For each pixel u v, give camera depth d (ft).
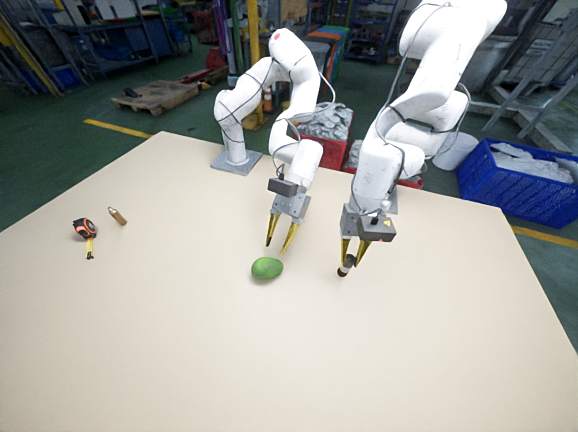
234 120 2.528
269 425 1.389
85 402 1.430
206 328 1.761
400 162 1.348
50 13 15.065
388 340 1.752
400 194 3.012
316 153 1.807
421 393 1.529
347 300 1.963
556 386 1.586
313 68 1.985
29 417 1.372
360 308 1.919
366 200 1.452
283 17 9.004
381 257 2.292
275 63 2.396
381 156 1.288
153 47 15.869
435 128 2.019
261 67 2.374
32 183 6.698
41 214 2.518
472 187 6.509
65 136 8.684
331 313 1.880
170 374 1.548
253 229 2.485
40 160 7.524
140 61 15.053
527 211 6.232
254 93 2.333
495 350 1.732
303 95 2.034
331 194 2.956
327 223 2.592
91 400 1.438
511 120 11.551
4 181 6.712
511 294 2.063
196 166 3.279
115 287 1.964
